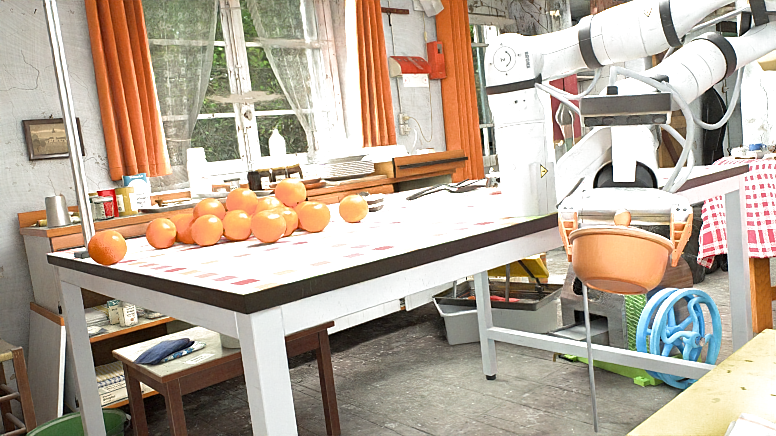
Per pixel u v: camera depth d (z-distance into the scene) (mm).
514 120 1099
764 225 2442
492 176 1674
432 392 2486
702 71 839
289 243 1141
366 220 1393
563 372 2526
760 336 740
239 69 3495
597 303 2455
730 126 8143
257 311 729
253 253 1062
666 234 3921
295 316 773
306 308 784
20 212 2573
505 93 1101
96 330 2349
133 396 2087
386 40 3872
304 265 871
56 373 2202
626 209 624
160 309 971
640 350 2181
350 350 3153
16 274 2565
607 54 1020
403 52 3968
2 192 2531
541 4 4941
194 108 3303
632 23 976
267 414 749
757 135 5042
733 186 1666
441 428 2153
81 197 1311
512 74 1087
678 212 651
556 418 2123
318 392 2634
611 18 998
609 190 704
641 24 969
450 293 3299
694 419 555
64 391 2412
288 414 768
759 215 2450
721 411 564
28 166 2592
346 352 3128
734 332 1765
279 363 759
